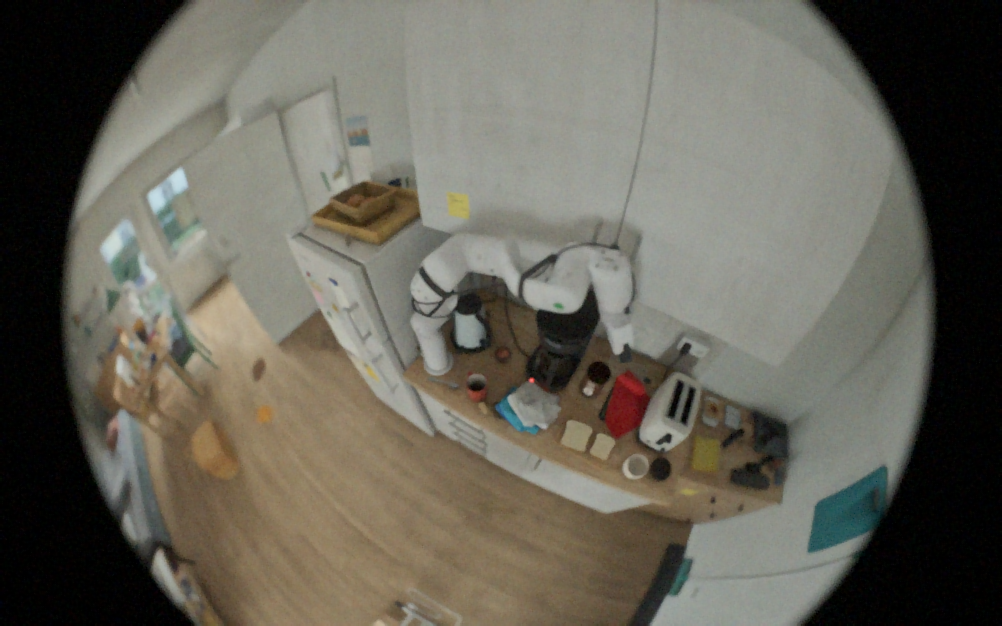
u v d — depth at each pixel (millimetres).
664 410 810
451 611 929
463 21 382
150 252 1595
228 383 1861
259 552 889
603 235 604
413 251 965
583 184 550
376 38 738
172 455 1077
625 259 450
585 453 890
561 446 916
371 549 1180
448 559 1201
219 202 1245
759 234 377
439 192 770
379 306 921
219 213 1284
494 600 1004
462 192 730
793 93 158
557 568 1154
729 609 342
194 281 2528
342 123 1182
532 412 987
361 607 842
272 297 2046
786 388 776
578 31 320
